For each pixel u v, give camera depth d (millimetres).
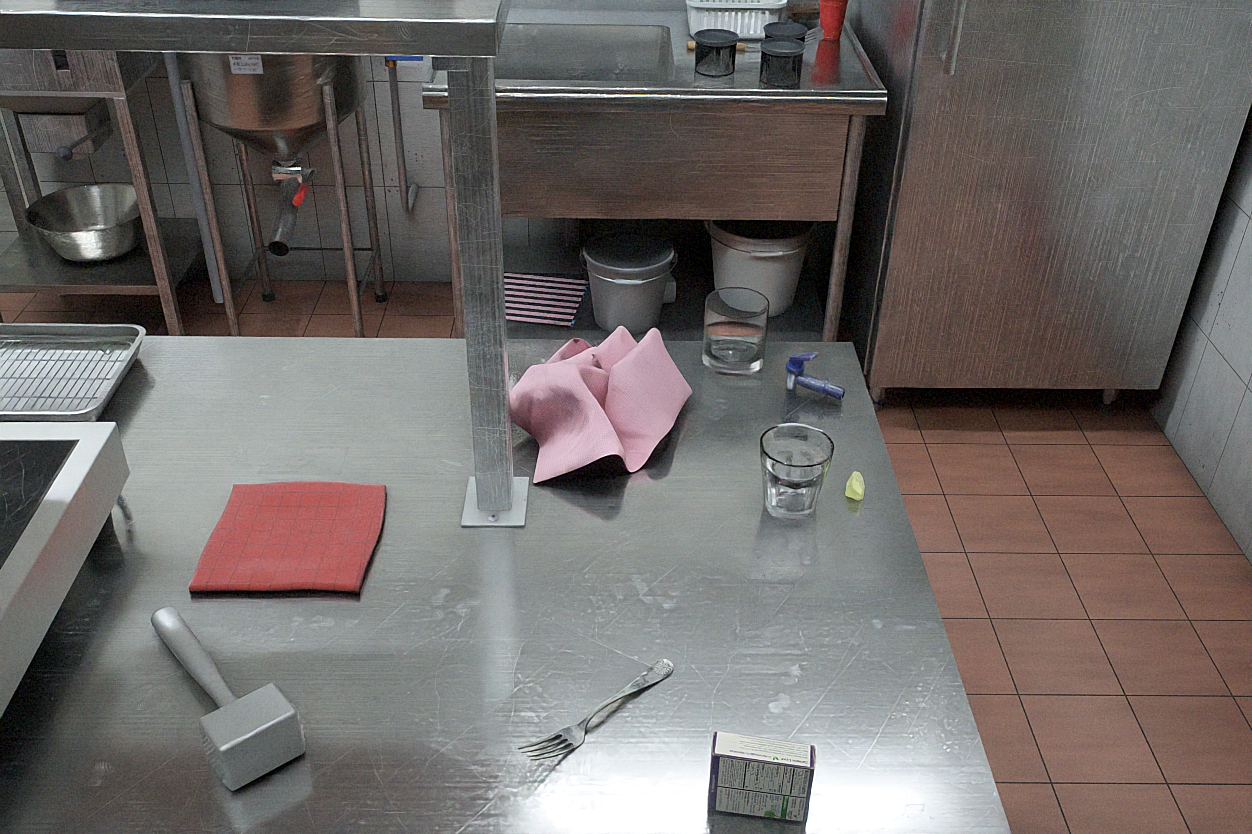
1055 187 2553
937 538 2591
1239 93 2442
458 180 1143
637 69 3027
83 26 929
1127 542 2592
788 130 2643
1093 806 2021
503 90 2543
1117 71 2412
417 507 1381
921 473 2784
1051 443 2894
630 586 1277
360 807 1039
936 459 2831
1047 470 2803
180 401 1553
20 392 1562
